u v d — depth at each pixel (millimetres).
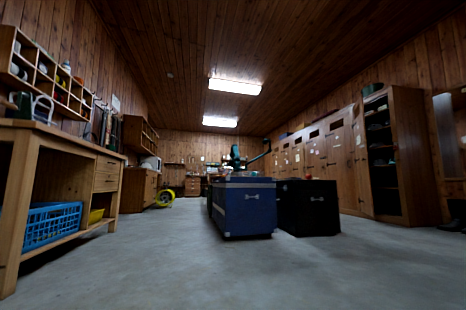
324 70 3439
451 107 2287
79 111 1801
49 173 1375
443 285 934
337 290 860
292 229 1704
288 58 3103
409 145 2370
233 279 931
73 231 1294
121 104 3097
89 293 834
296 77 3636
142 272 1012
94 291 848
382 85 2842
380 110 2707
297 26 2508
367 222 2429
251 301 765
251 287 863
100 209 1745
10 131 881
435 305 777
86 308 736
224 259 1167
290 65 3278
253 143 7880
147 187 3251
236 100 4579
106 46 2586
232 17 2372
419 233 1936
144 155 4311
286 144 5324
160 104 4865
